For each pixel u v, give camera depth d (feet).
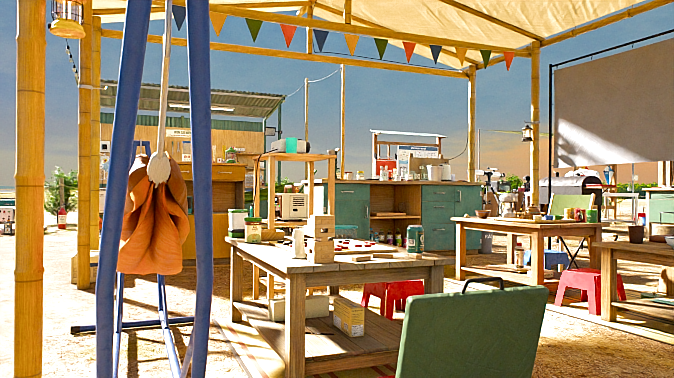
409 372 3.953
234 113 34.620
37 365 5.595
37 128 5.582
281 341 6.586
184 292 11.638
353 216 16.985
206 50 2.490
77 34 5.801
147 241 3.996
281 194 10.149
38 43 5.586
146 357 7.078
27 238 5.517
